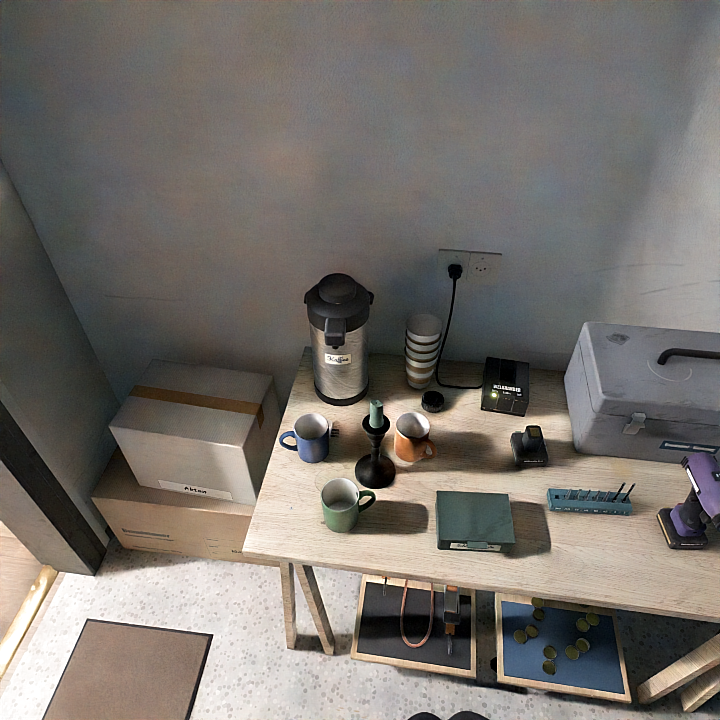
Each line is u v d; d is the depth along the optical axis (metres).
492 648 1.707
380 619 1.632
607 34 0.960
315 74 1.077
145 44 1.084
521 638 1.591
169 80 1.127
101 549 1.902
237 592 1.836
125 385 1.869
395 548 1.149
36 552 1.838
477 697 1.615
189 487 1.677
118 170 1.291
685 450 1.245
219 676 1.660
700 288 1.285
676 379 1.202
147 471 1.659
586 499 1.195
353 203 1.262
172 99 1.154
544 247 1.270
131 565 1.905
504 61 1.013
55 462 1.628
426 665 1.546
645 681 1.582
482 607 1.794
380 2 0.976
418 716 1.549
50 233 1.453
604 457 1.303
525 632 1.600
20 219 1.396
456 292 1.396
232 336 1.626
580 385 1.317
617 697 1.487
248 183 1.265
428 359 1.370
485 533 1.116
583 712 1.586
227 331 1.615
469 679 1.648
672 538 1.127
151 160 1.260
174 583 1.859
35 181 1.346
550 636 1.594
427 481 1.261
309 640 1.729
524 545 1.151
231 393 1.602
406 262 1.354
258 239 1.370
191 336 1.652
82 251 1.481
